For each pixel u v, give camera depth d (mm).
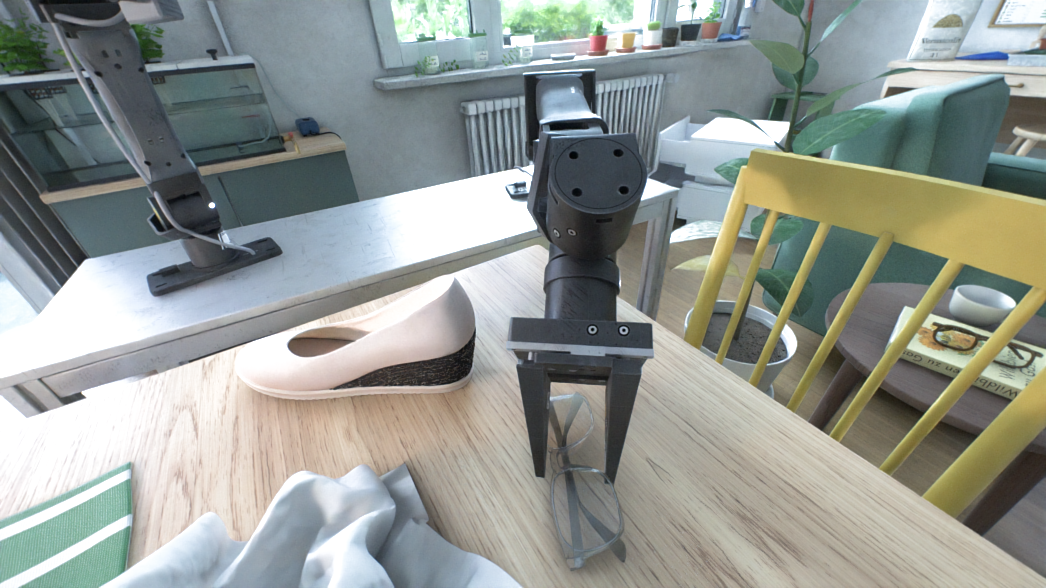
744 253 2060
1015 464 663
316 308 619
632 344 270
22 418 1384
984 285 941
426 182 2036
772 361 1136
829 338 566
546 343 279
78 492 324
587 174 248
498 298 525
